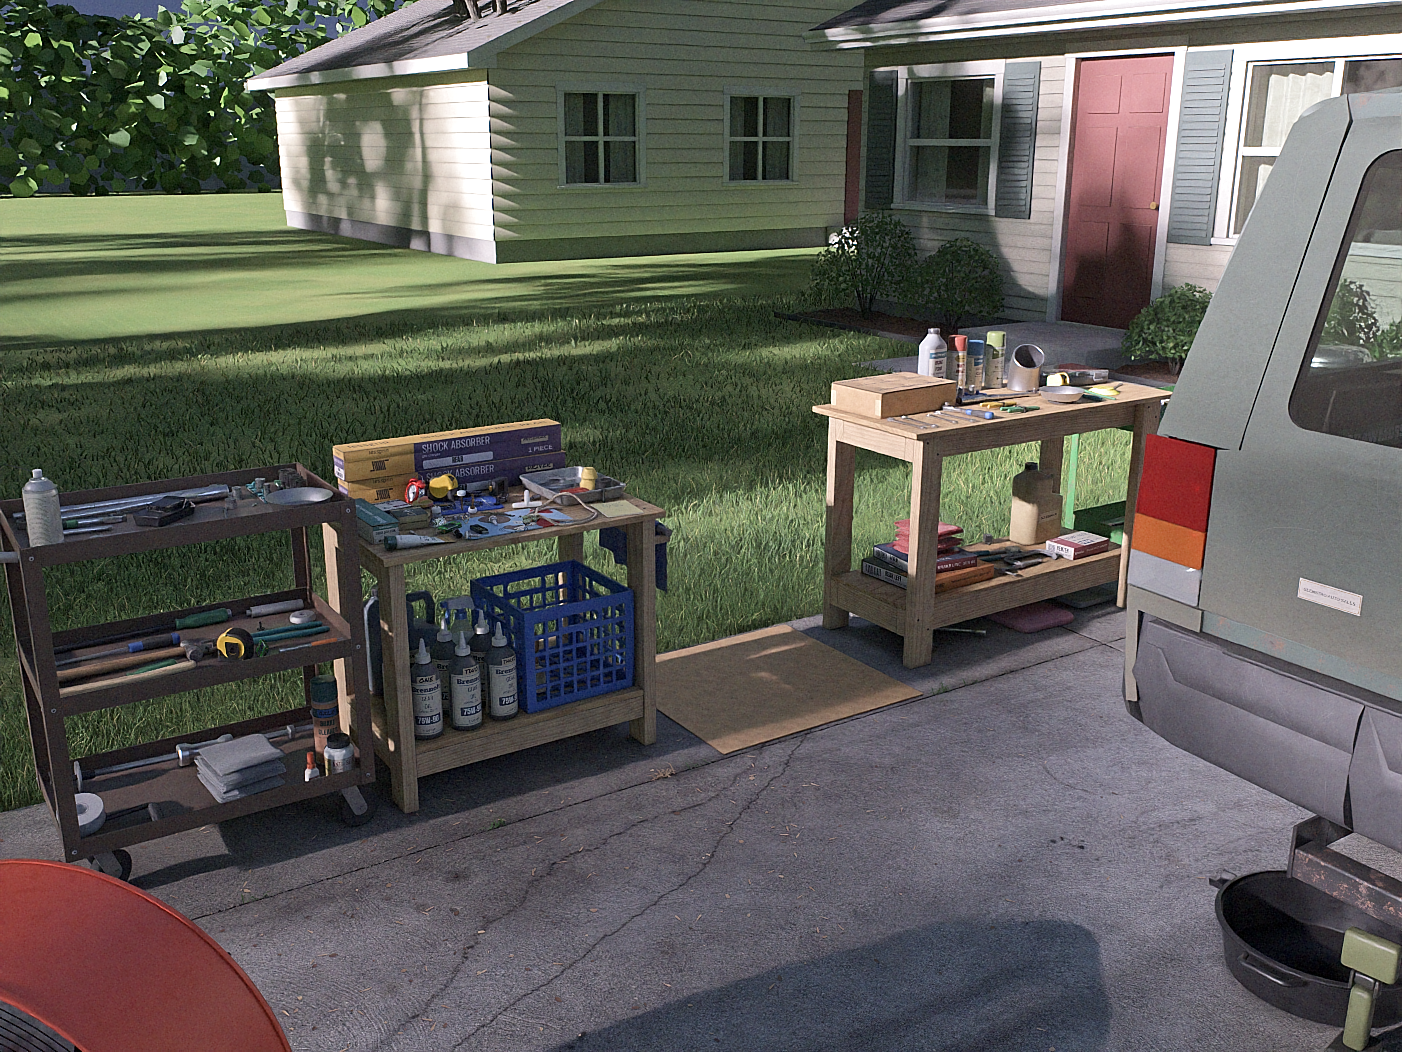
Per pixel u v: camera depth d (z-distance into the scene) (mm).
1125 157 9971
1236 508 2291
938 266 10804
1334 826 2295
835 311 12546
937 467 4005
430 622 3597
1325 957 2689
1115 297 10246
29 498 2608
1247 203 9349
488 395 8397
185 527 2753
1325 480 2137
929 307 11945
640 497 6081
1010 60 10701
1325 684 2177
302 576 3360
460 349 10386
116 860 2902
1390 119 2054
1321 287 2141
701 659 4215
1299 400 2204
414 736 3278
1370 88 11807
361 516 3214
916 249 11972
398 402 8254
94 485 6246
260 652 3016
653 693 3598
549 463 3723
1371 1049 2303
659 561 3626
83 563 5112
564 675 3673
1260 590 2273
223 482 3189
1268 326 2222
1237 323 2272
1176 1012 2525
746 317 12317
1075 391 4389
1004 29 10184
